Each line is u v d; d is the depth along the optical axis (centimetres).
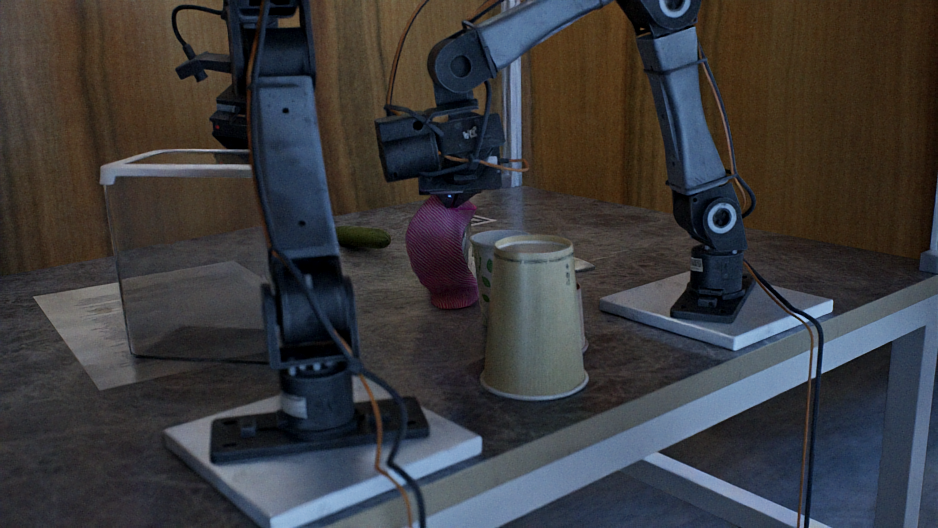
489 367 97.2
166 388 99.8
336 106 177.6
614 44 180.0
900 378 141.4
